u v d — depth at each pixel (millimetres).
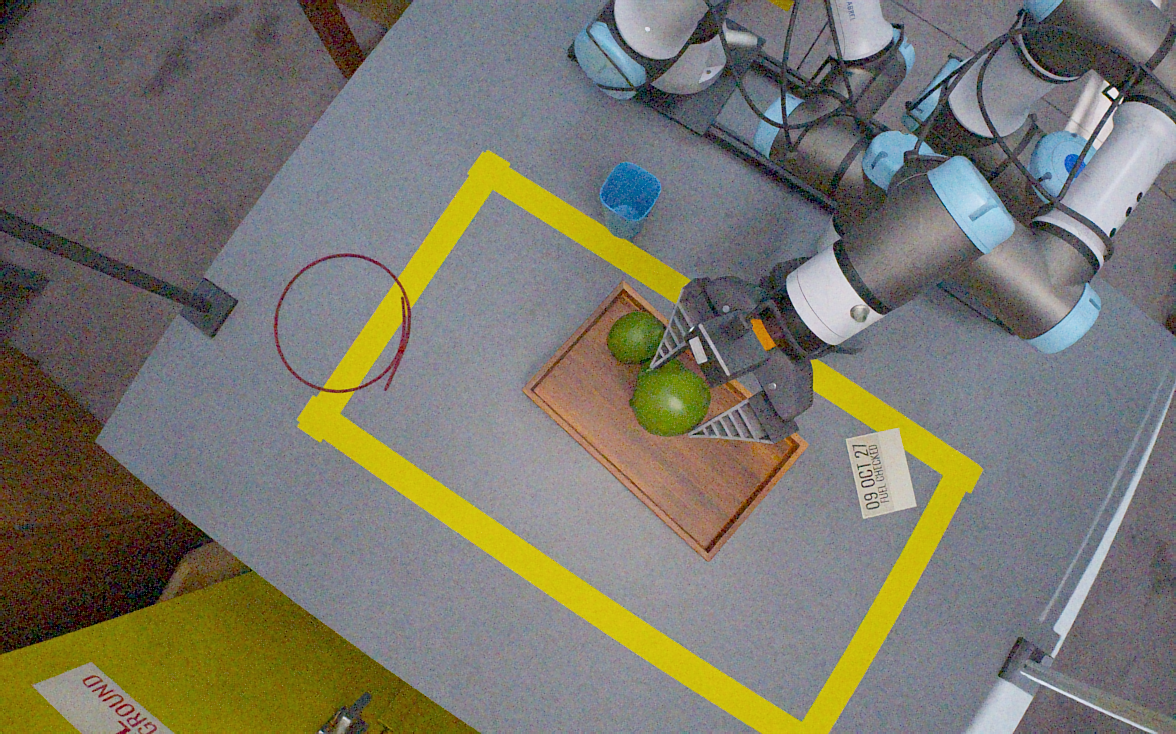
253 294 806
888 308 401
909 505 765
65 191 1701
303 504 770
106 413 1612
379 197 823
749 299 462
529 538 763
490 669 743
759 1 1766
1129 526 1558
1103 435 776
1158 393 783
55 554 1043
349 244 814
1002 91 525
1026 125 598
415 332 798
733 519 720
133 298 1655
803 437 778
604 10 623
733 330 405
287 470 775
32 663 648
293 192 825
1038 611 746
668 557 760
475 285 806
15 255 1677
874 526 763
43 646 687
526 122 836
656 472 736
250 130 1719
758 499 711
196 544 1563
